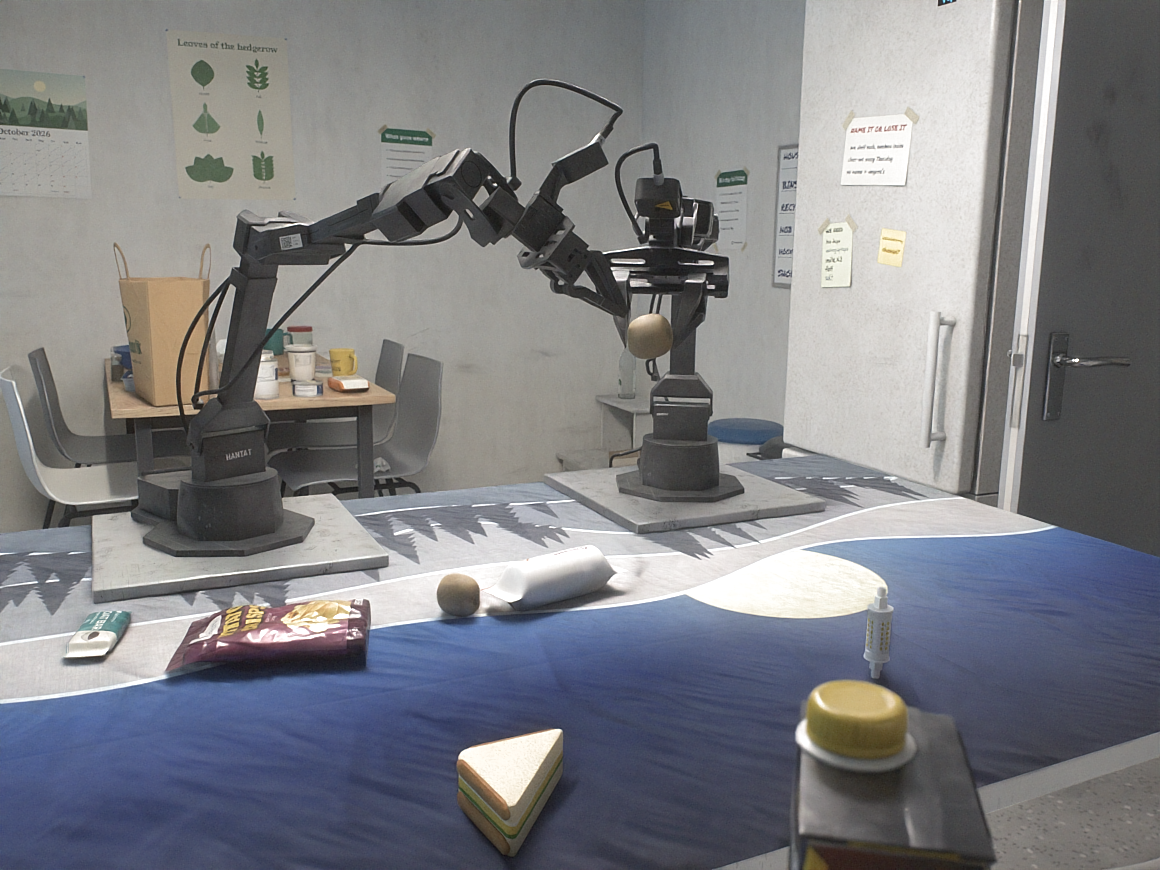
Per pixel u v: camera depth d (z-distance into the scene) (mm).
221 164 3745
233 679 951
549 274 1052
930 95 2069
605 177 4458
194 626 1042
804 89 2426
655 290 1133
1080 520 1835
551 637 1067
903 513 1589
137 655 1000
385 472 3219
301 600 1161
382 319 4119
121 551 1272
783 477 1820
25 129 3447
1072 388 1763
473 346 4316
